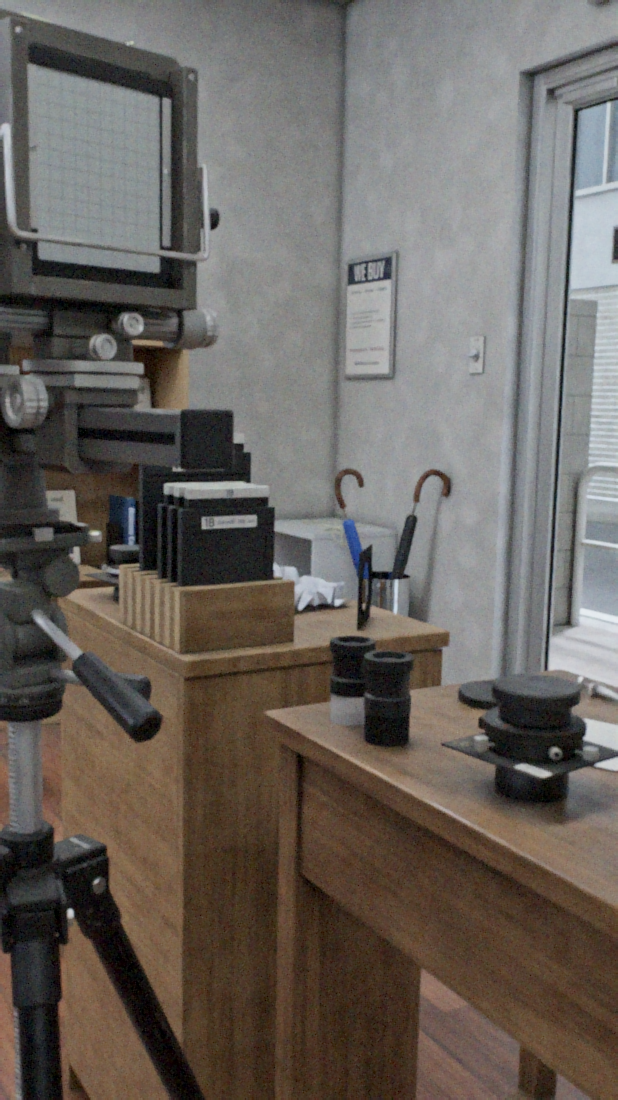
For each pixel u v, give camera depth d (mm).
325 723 969
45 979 844
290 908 1006
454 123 3571
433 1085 1730
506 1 3320
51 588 864
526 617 3543
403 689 905
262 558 1277
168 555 1255
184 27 3784
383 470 4051
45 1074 828
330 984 1370
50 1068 830
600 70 3088
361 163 4061
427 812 785
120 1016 1459
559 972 699
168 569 1258
